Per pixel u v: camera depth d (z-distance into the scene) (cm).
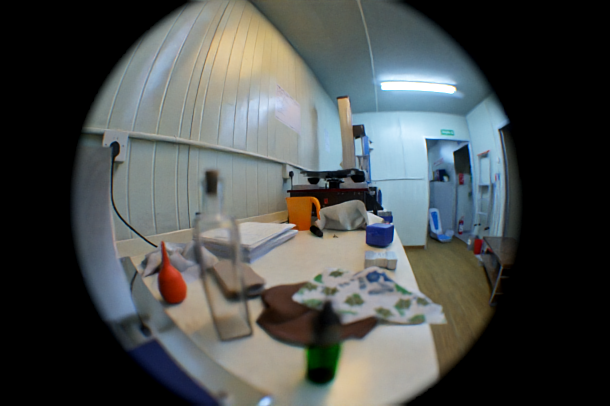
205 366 8.4
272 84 105.1
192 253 35.8
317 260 42.5
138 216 38.7
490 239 129.9
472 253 194.7
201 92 56.8
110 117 25.6
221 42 58.6
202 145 59.8
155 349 7.8
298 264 40.4
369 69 166.3
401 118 279.0
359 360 11.9
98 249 8.4
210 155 66.0
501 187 132.6
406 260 36.0
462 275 145.3
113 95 24.0
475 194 220.0
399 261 36.2
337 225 76.3
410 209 286.4
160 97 40.7
